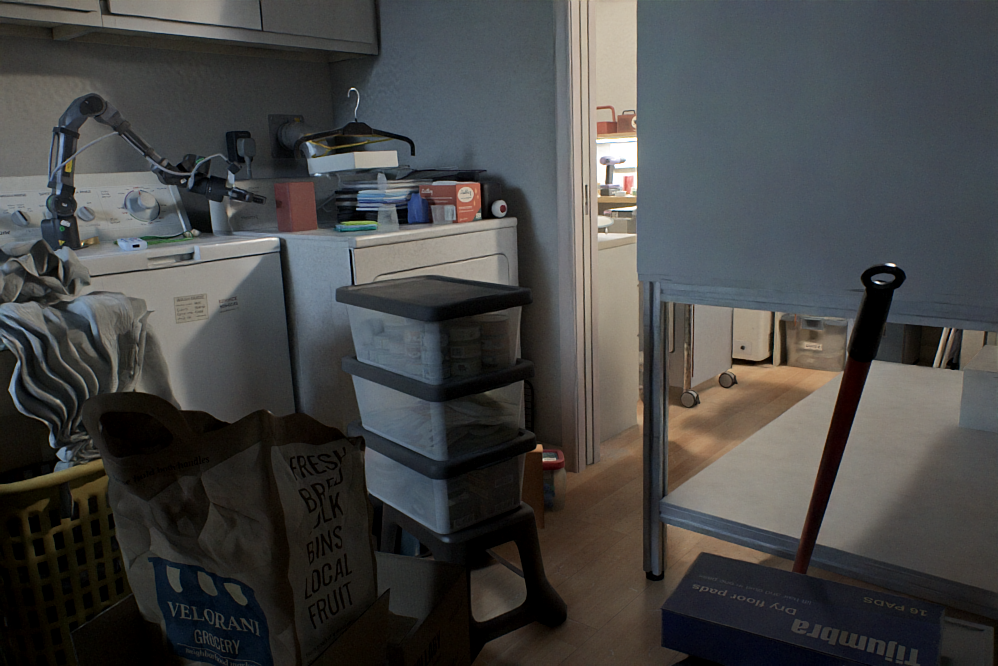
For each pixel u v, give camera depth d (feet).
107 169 8.654
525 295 5.810
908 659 3.270
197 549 3.463
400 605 5.135
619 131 15.931
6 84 7.816
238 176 9.892
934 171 4.870
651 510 6.821
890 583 5.578
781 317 13.418
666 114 5.939
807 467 7.281
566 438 9.307
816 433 8.142
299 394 8.190
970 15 4.599
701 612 3.661
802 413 8.775
